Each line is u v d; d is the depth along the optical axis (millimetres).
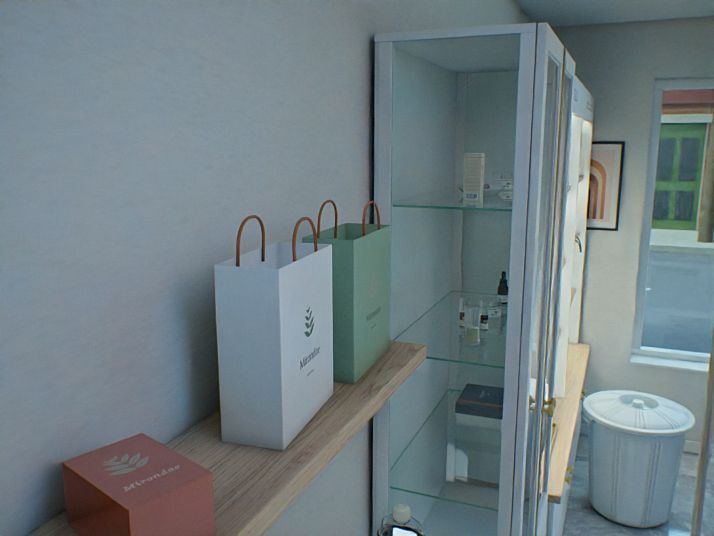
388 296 1206
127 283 762
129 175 752
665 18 3413
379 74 1391
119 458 664
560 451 2500
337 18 1238
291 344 833
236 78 939
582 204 3656
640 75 3537
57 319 670
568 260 2887
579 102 2548
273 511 719
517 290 1359
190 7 831
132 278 769
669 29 3444
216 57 890
